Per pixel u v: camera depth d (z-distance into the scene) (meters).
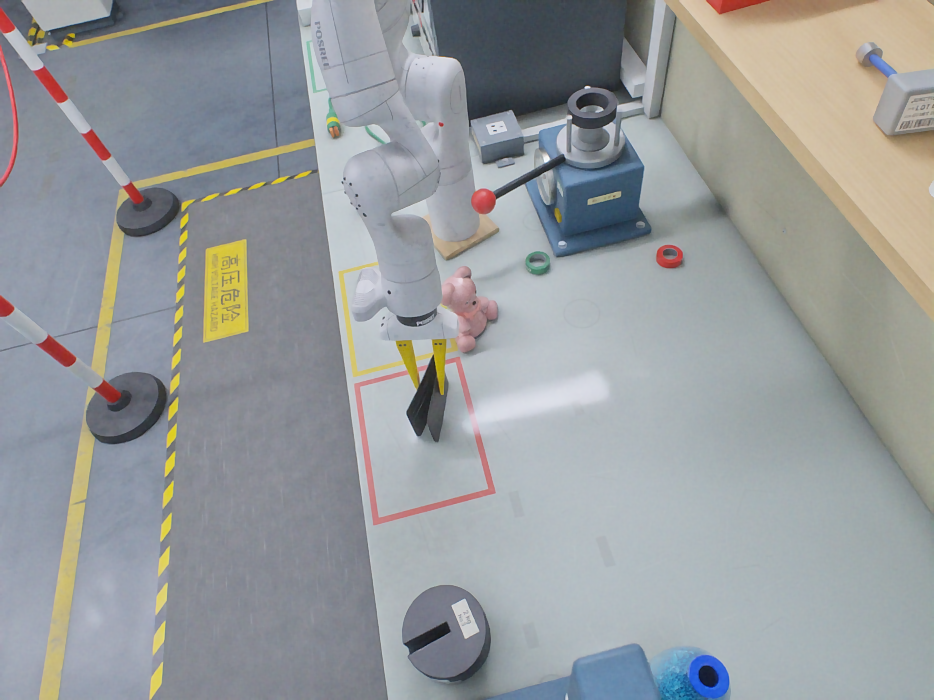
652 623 0.754
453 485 0.884
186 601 1.633
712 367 0.938
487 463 0.896
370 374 1.007
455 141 0.954
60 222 2.581
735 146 1.017
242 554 1.685
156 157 2.753
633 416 0.909
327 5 0.560
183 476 1.840
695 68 1.082
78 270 2.404
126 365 2.111
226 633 1.575
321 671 1.498
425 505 0.872
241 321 2.151
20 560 1.761
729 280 1.024
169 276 2.325
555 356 0.983
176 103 2.976
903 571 0.753
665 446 0.877
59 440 1.973
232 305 2.198
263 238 2.371
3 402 2.086
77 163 2.800
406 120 0.621
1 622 1.668
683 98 1.153
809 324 0.939
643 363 0.957
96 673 1.565
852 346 0.852
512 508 0.854
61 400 2.061
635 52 1.308
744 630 0.738
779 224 0.950
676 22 1.107
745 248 1.057
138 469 1.878
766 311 0.982
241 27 3.309
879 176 0.488
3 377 2.148
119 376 2.041
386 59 0.600
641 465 0.866
